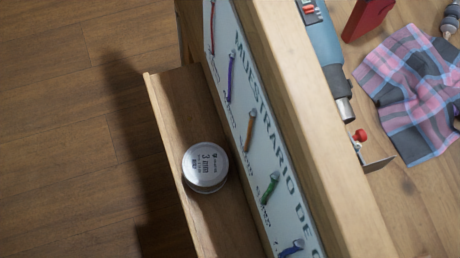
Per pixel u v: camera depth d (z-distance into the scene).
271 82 0.528
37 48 2.081
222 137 0.986
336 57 0.885
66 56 2.075
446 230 1.011
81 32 2.108
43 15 2.125
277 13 0.485
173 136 0.984
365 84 1.093
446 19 1.113
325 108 0.459
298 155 0.508
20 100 2.015
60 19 2.122
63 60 2.070
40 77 2.046
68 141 1.974
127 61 2.077
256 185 0.774
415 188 1.033
